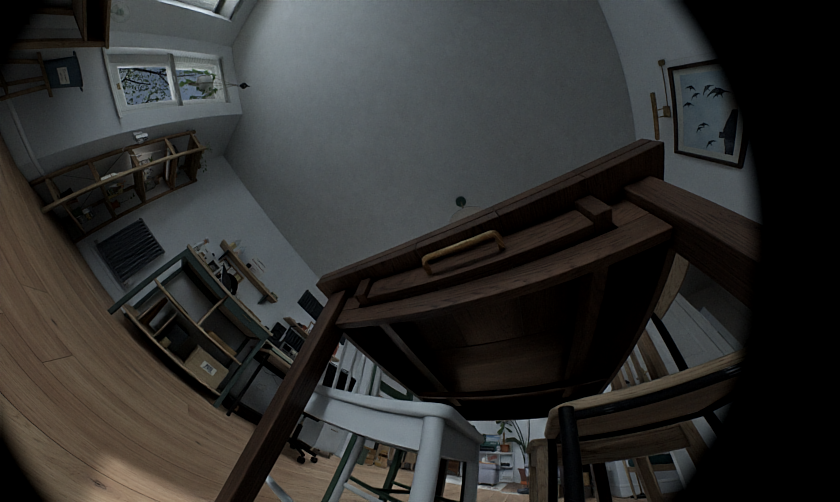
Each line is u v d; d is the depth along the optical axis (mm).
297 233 2883
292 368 355
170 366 1104
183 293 1623
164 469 195
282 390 309
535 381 488
